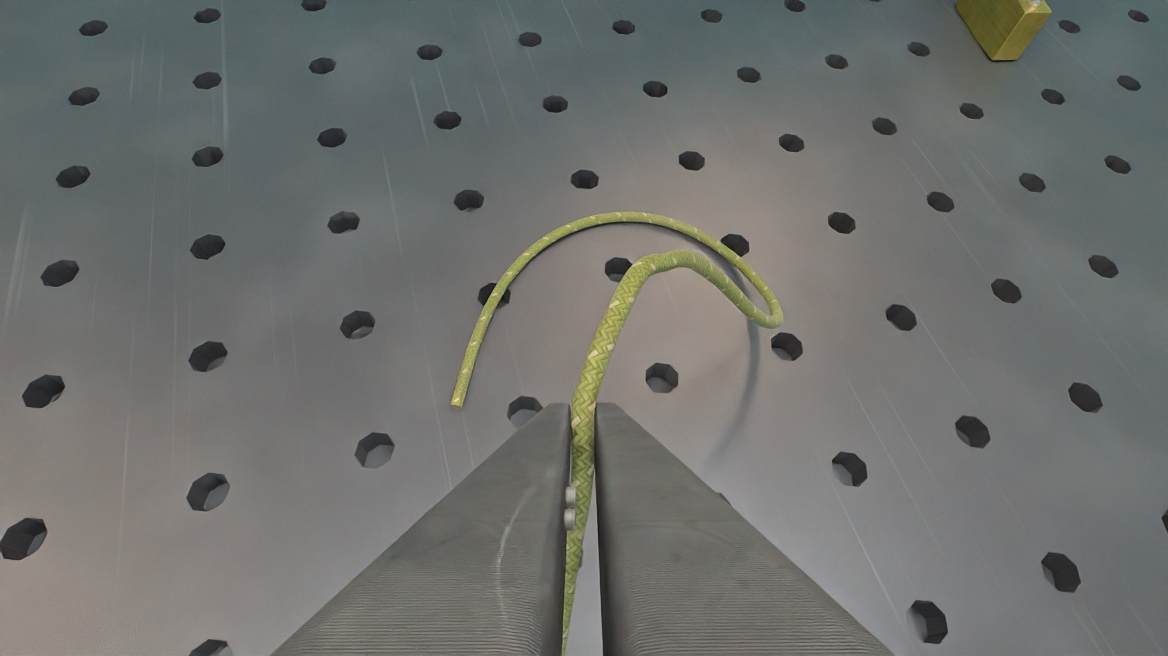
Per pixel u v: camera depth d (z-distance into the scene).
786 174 0.289
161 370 0.219
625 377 0.230
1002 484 0.219
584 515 0.109
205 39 0.309
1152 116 0.329
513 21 0.332
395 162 0.276
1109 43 0.360
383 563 0.053
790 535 0.205
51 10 0.312
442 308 0.240
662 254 0.132
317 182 0.267
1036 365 0.245
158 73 0.294
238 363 0.223
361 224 0.258
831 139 0.303
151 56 0.300
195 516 0.196
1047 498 0.218
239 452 0.207
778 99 0.315
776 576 0.051
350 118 0.288
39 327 0.224
